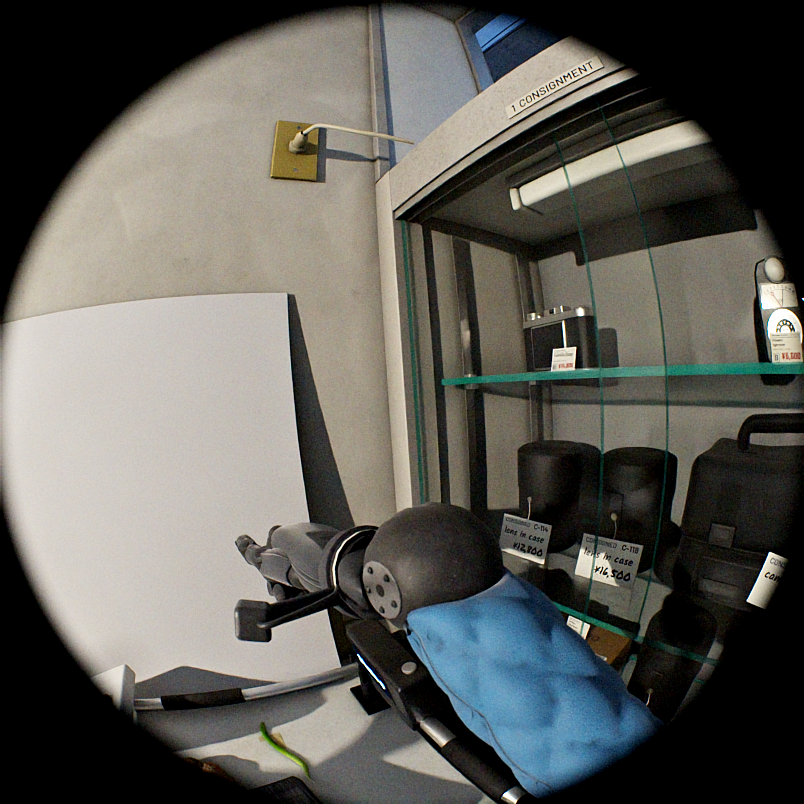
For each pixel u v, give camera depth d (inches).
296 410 17.81
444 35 21.83
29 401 10.09
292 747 11.10
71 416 11.44
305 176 17.02
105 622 10.99
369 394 19.78
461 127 12.40
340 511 19.06
